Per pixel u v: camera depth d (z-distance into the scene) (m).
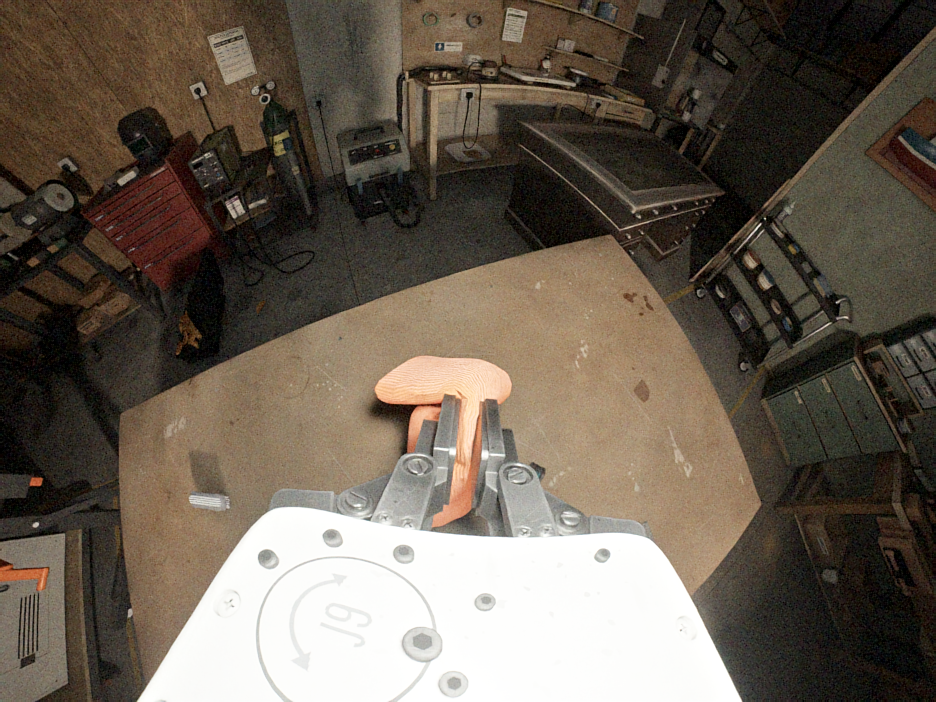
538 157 1.268
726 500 0.424
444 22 1.073
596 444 0.484
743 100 2.046
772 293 1.273
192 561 0.275
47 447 0.660
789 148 1.824
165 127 0.776
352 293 1.521
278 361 0.499
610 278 0.668
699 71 1.499
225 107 0.937
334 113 1.412
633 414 0.514
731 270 1.714
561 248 0.694
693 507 0.423
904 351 0.489
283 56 0.885
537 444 0.478
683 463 0.469
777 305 1.202
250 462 0.402
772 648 0.579
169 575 0.244
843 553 0.603
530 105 1.936
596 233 1.220
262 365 0.490
